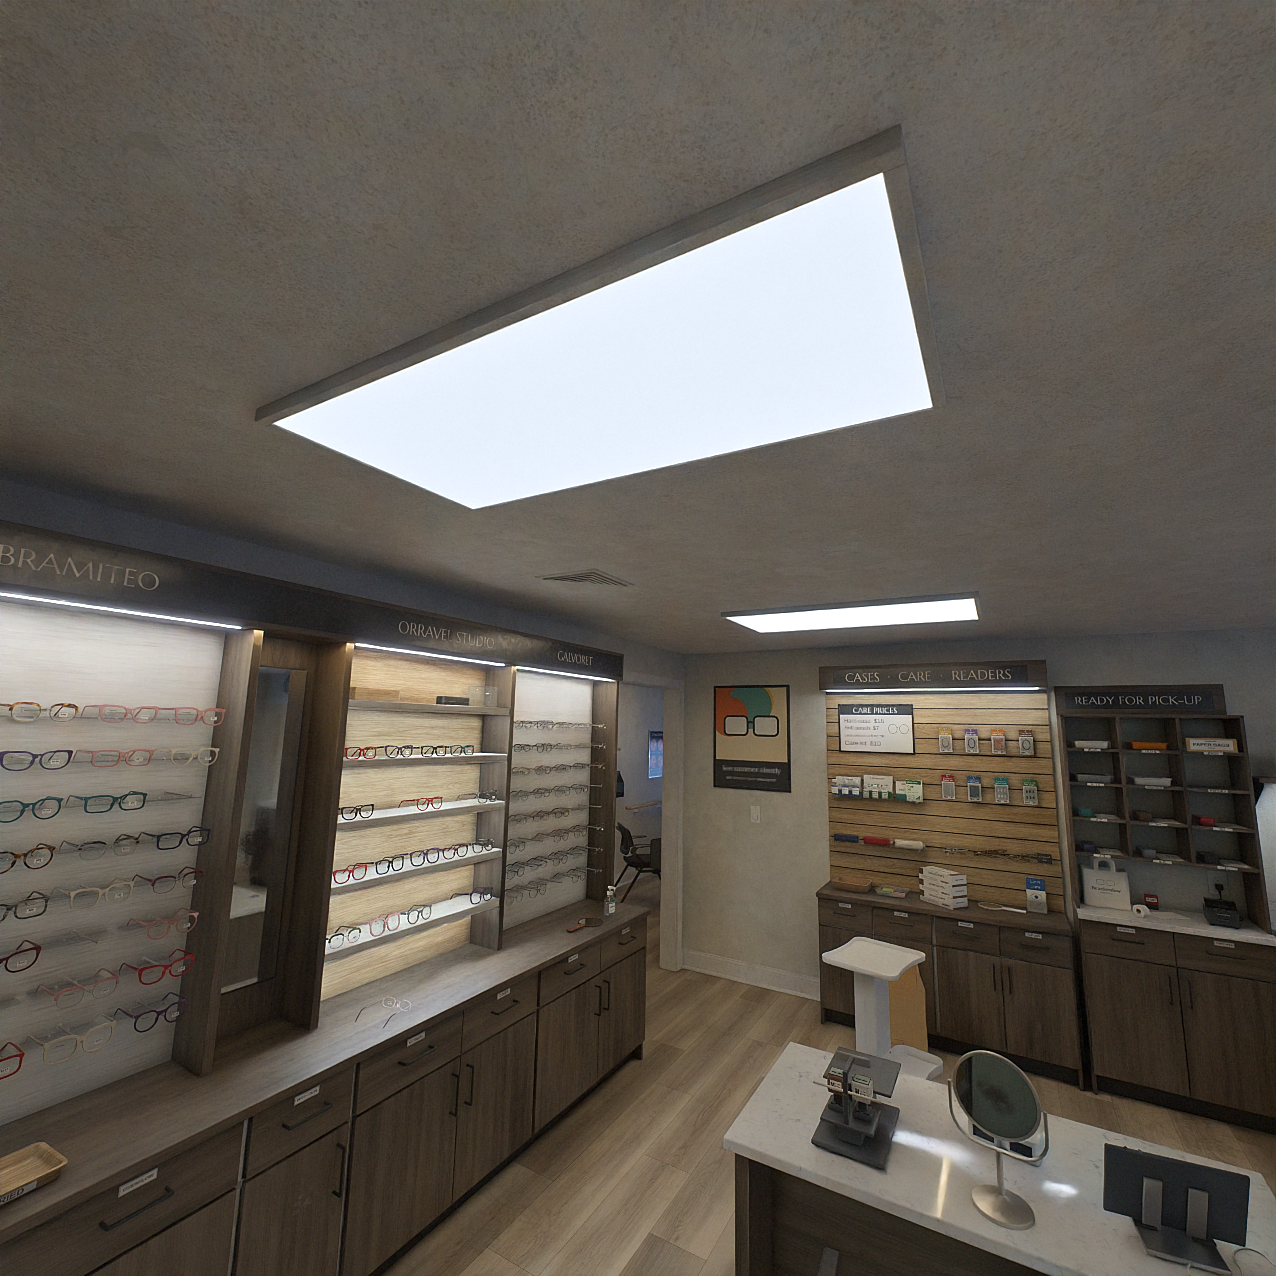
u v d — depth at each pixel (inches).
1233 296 34.18
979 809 154.07
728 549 84.15
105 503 71.31
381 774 100.74
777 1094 71.83
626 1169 101.15
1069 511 67.24
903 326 35.70
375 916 98.22
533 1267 82.47
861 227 28.77
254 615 77.05
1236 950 117.46
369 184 28.25
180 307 36.99
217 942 72.33
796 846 176.09
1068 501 64.40
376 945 90.42
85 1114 63.07
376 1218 77.47
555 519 73.46
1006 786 149.89
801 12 21.12
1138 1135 112.65
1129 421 47.89
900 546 81.13
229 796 75.41
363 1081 77.09
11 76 23.81
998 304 35.21
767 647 182.23
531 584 107.54
